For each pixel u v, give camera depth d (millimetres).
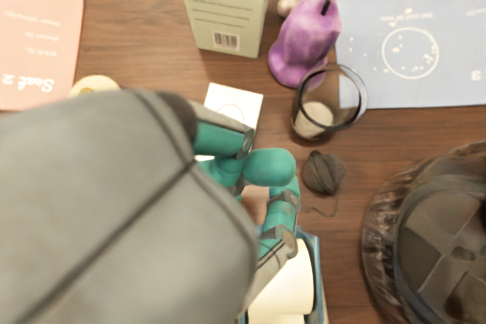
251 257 59
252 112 384
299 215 373
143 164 53
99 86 384
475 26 424
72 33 412
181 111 70
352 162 387
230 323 60
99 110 53
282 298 257
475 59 415
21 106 390
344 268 362
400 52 416
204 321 51
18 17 413
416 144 394
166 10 425
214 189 61
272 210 145
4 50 404
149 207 50
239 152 117
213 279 50
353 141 393
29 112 52
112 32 417
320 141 392
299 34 311
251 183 135
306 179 374
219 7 319
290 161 122
